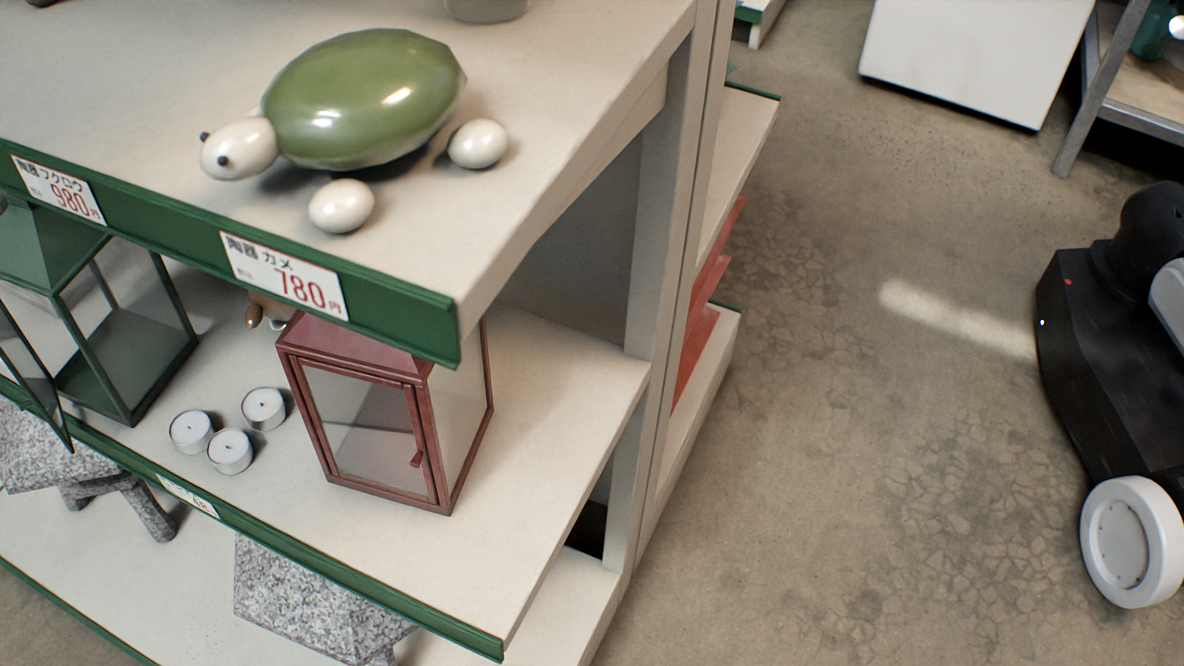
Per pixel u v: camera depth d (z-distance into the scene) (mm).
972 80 1911
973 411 1439
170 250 406
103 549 1127
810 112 1998
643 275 707
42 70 460
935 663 1153
